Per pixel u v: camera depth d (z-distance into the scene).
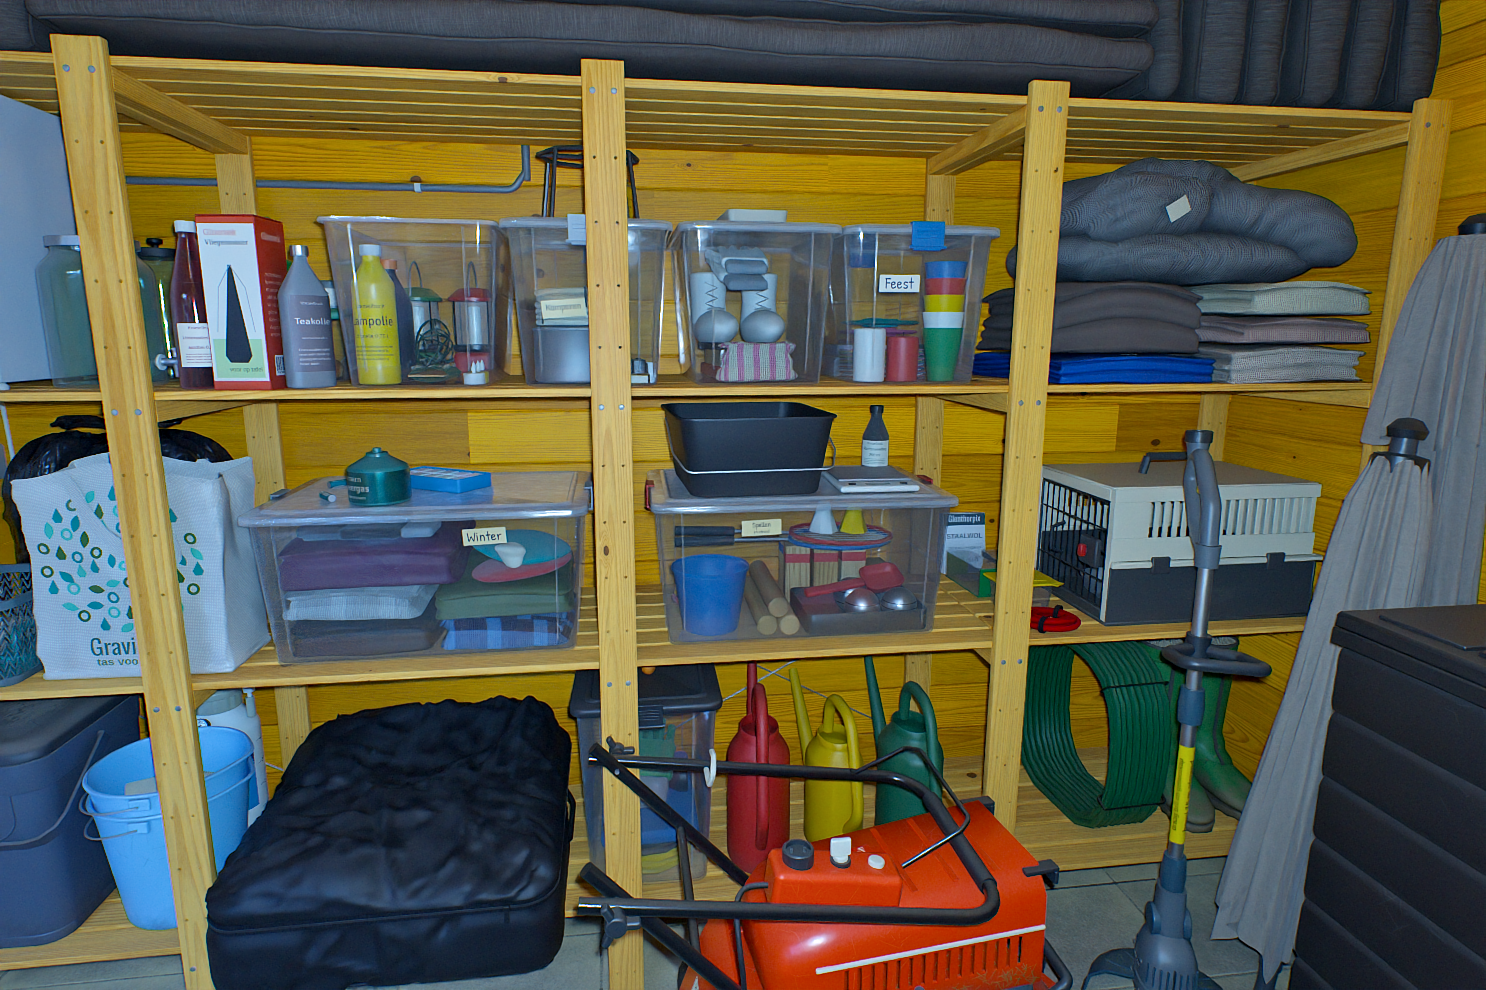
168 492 1.372
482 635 1.538
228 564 1.434
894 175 1.908
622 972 1.607
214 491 1.381
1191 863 2.034
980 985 1.292
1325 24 1.462
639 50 1.288
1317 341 1.577
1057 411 2.075
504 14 1.224
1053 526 1.827
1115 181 1.516
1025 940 1.298
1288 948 1.482
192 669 1.434
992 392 1.512
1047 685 2.090
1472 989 1.097
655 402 1.930
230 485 1.469
